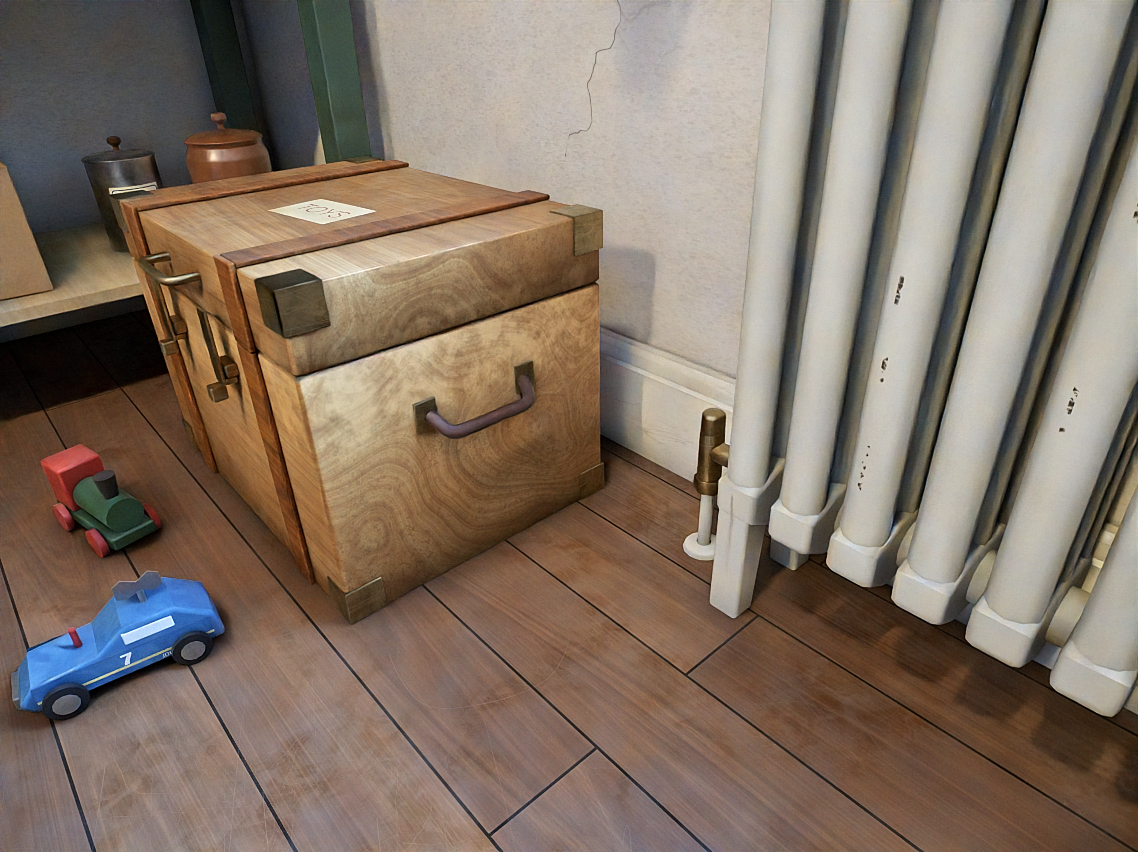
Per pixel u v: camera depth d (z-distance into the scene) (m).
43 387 1.276
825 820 0.566
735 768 0.607
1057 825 0.558
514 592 0.798
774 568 0.822
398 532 0.760
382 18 1.174
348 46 1.152
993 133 0.477
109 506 0.839
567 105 0.934
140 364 1.352
